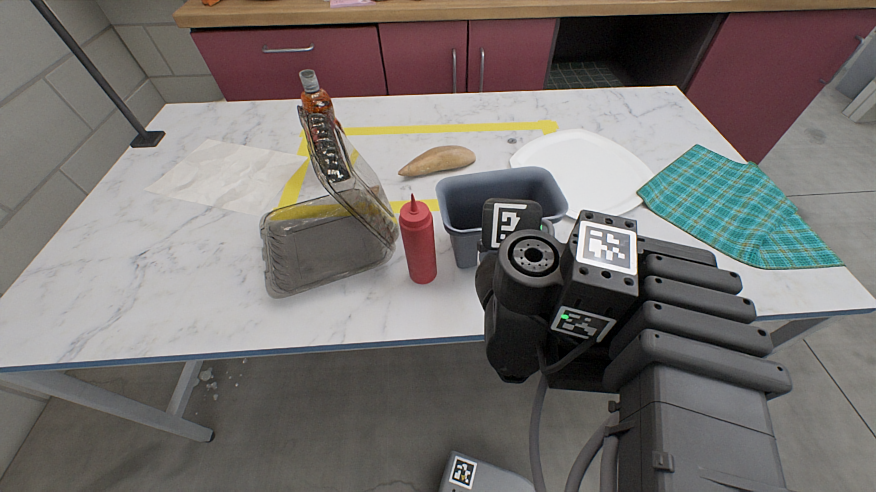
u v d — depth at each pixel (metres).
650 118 0.992
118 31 1.517
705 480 0.127
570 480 0.179
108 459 1.074
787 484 1.036
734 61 1.219
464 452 1.086
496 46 1.117
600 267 0.178
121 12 1.465
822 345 1.305
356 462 1.069
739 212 0.753
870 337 1.325
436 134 0.942
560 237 0.716
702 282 0.182
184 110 1.016
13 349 0.566
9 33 1.129
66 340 0.576
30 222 1.155
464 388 1.206
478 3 1.029
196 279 0.651
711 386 0.148
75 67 1.333
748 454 0.132
